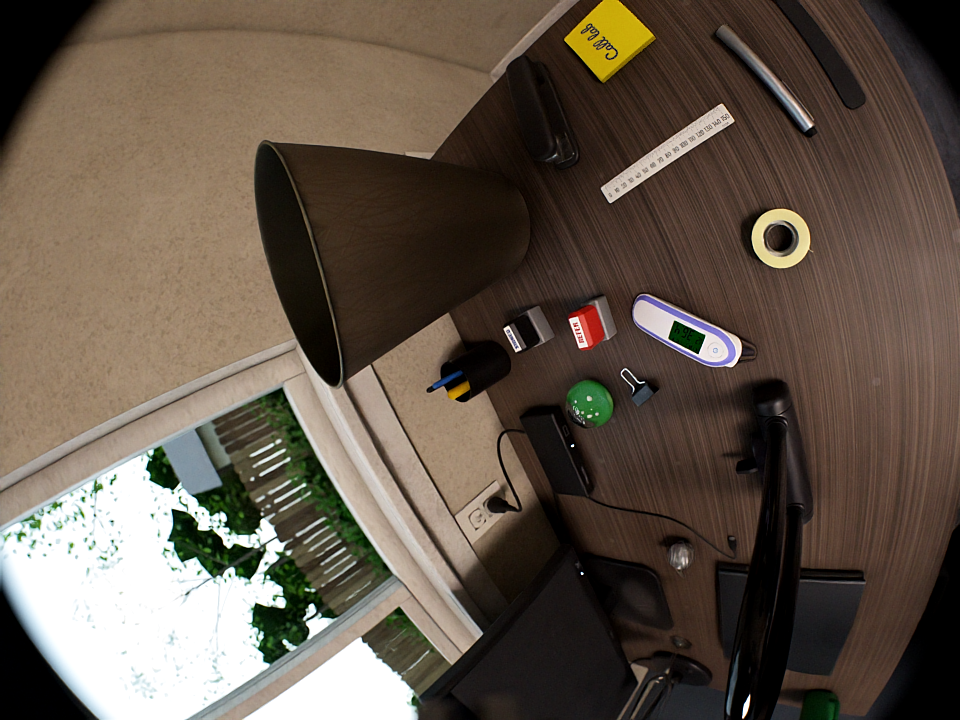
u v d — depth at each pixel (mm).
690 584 453
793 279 234
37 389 179
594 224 358
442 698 279
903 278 155
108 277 259
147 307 295
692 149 250
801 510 249
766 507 177
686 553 401
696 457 377
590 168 331
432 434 541
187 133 337
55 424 191
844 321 209
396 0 515
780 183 209
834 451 245
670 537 452
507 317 516
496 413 639
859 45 101
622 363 408
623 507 501
